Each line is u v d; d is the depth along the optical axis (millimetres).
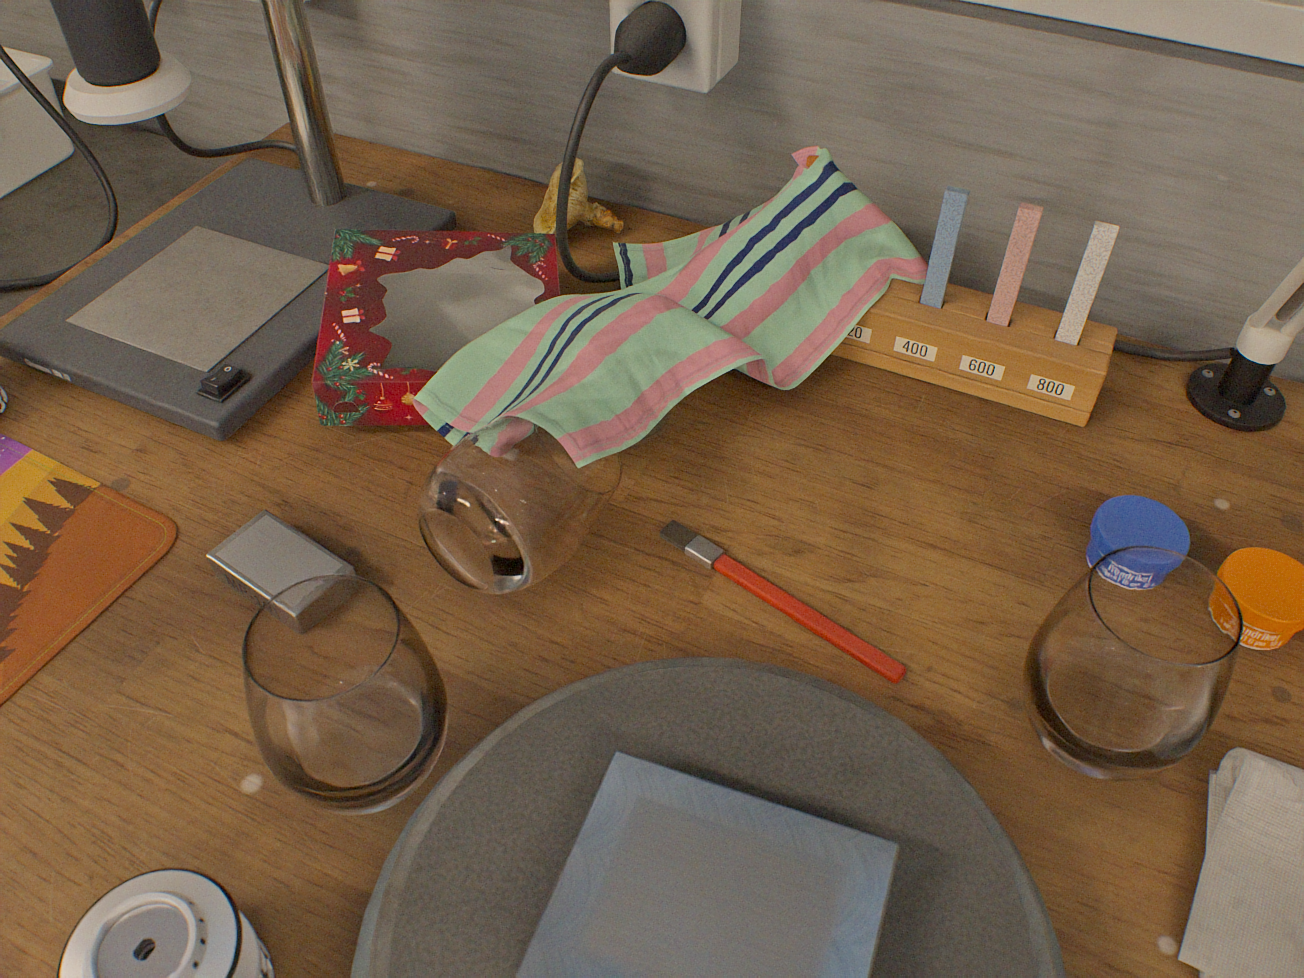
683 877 360
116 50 553
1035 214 576
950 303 645
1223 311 670
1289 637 512
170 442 622
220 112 960
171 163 955
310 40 692
